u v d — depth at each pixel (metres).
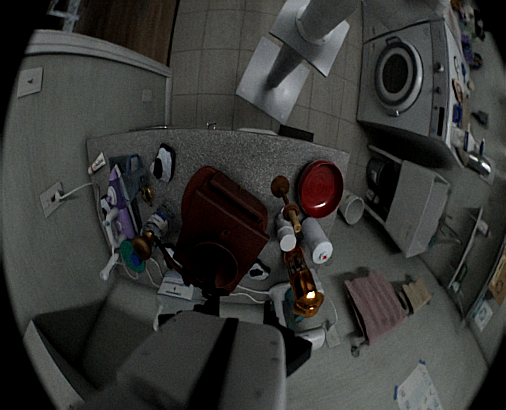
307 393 0.356
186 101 1.109
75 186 0.293
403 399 0.193
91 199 0.396
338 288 0.782
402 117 0.705
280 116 1.223
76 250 0.287
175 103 1.100
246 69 1.064
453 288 0.457
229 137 0.408
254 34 0.966
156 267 0.551
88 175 0.368
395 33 0.561
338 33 0.340
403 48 0.520
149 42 0.838
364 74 1.048
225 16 0.877
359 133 1.322
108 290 0.464
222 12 0.858
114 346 0.300
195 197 0.308
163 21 0.788
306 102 1.203
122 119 0.556
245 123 1.232
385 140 1.358
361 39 0.968
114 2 0.468
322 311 0.663
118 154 0.374
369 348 0.464
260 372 0.061
